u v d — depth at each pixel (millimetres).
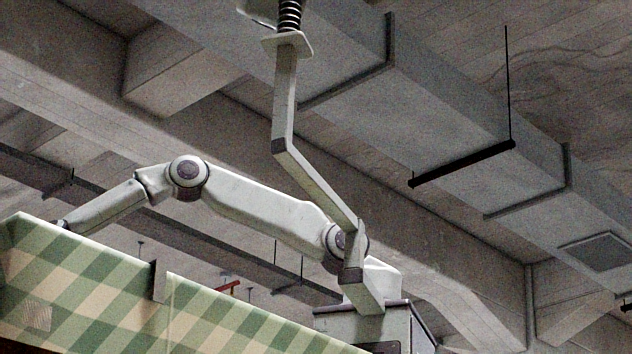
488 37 4973
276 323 1250
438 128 4568
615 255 5696
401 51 4232
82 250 1058
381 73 4161
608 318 8003
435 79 4377
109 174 6068
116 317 1067
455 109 4441
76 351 1013
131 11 4747
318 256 1893
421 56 4338
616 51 5077
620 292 6168
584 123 5653
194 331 1149
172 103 4859
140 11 4749
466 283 6639
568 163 5071
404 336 1744
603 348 7825
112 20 4801
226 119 5327
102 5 4701
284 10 1560
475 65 5174
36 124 5276
